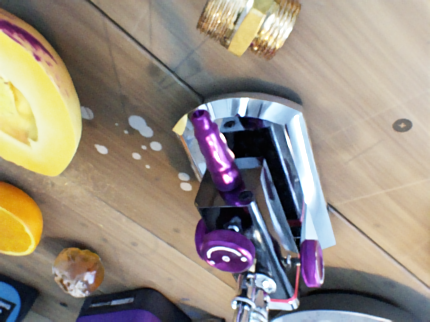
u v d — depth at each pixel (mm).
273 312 378
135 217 326
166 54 215
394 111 207
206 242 187
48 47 203
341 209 264
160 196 300
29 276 447
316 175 234
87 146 280
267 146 220
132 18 205
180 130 231
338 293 324
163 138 258
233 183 195
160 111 243
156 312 390
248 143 222
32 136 234
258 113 208
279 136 213
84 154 287
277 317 314
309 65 200
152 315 385
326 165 241
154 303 420
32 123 232
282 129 210
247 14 154
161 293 405
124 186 302
